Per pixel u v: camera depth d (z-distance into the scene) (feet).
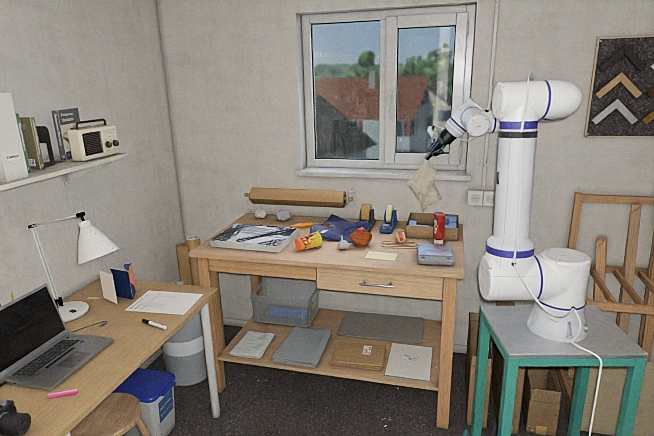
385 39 9.017
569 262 5.207
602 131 8.171
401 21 8.785
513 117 4.959
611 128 8.123
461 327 9.969
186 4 9.470
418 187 7.706
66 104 7.536
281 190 9.636
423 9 8.696
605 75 7.917
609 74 7.898
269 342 9.189
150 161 9.705
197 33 9.587
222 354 8.914
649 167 8.190
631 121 7.951
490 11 8.123
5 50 6.474
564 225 8.833
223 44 9.514
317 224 9.048
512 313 6.041
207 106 9.997
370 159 9.870
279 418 8.358
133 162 9.190
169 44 9.812
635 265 8.715
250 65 9.496
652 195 8.305
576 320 5.371
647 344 8.585
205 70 9.774
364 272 7.582
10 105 5.596
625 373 7.560
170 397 7.970
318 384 9.240
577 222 8.619
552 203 8.775
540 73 8.202
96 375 5.644
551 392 7.556
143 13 9.246
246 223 9.716
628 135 8.087
